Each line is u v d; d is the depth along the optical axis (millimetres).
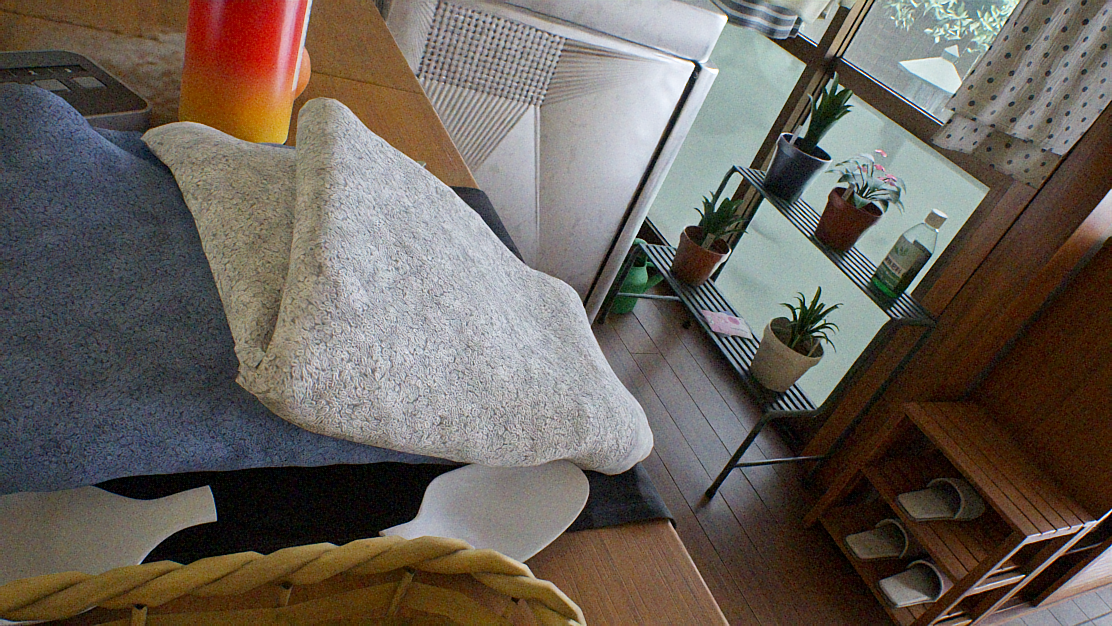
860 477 1882
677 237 2597
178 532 256
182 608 237
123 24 555
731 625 1504
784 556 1724
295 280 252
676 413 2014
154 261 263
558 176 1425
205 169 289
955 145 1420
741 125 2350
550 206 1465
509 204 1431
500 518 312
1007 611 1899
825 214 1783
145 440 238
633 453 353
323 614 208
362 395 255
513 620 279
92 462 232
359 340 255
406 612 265
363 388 255
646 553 330
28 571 225
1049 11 1241
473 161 1346
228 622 194
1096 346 1558
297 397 239
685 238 1935
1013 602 1938
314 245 261
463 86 1262
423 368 277
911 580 1690
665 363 2192
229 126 431
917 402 1756
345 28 727
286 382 236
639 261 2316
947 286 1700
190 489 271
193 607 239
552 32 1235
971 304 1654
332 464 286
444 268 311
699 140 2520
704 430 2000
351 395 252
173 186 298
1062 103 1335
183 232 279
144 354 242
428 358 281
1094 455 1551
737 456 1713
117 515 242
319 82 602
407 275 292
